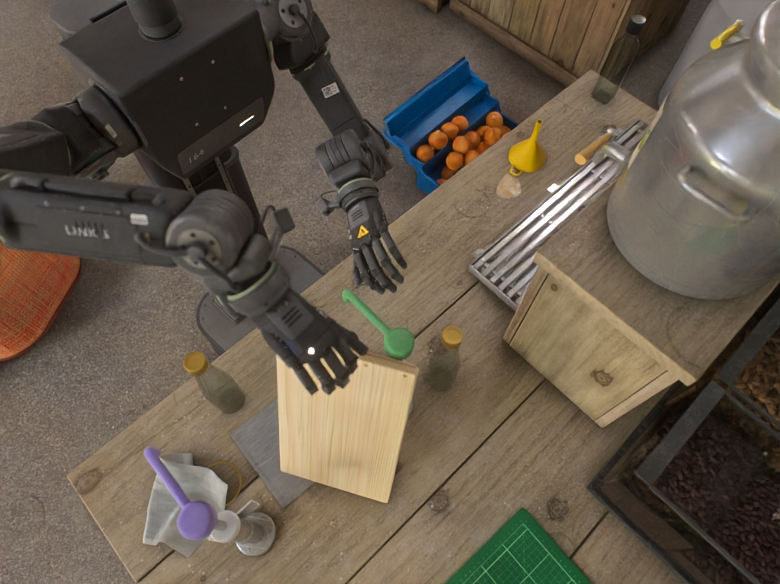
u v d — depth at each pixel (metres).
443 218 1.181
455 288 1.103
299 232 2.238
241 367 1.022
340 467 0.870
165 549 0.879
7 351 1.811
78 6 0.865
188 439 0.960
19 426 1.864
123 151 0.822
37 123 0.702
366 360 0.695
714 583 0.790
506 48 2.760
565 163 1.255
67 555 1.683
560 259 0.756
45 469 1.800
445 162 2.414
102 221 0.481
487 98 2.422
